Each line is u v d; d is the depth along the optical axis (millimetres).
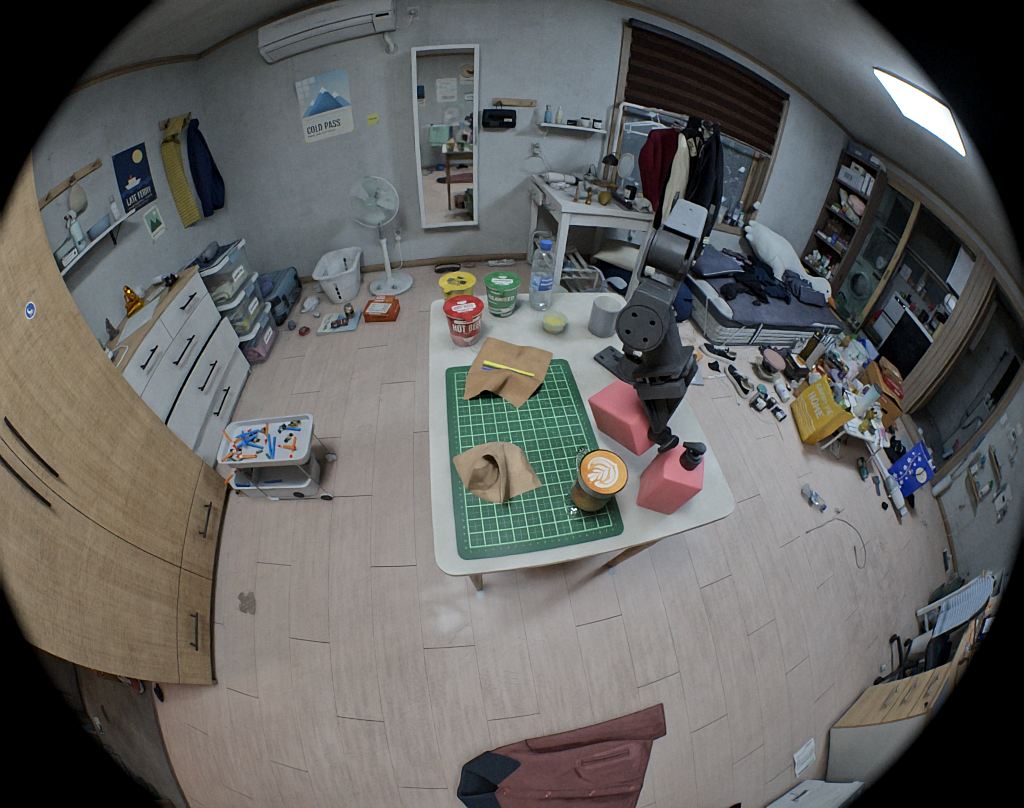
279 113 1255
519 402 724
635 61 1269
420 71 1237
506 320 914
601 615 1028
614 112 1629
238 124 1182
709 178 1165
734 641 892
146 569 553
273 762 464
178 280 1006
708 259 2049
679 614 1005
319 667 823
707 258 2053
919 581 692
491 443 601
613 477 463
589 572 1138
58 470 265
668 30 985
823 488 1313
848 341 2073
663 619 999
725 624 949
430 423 689
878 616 710
